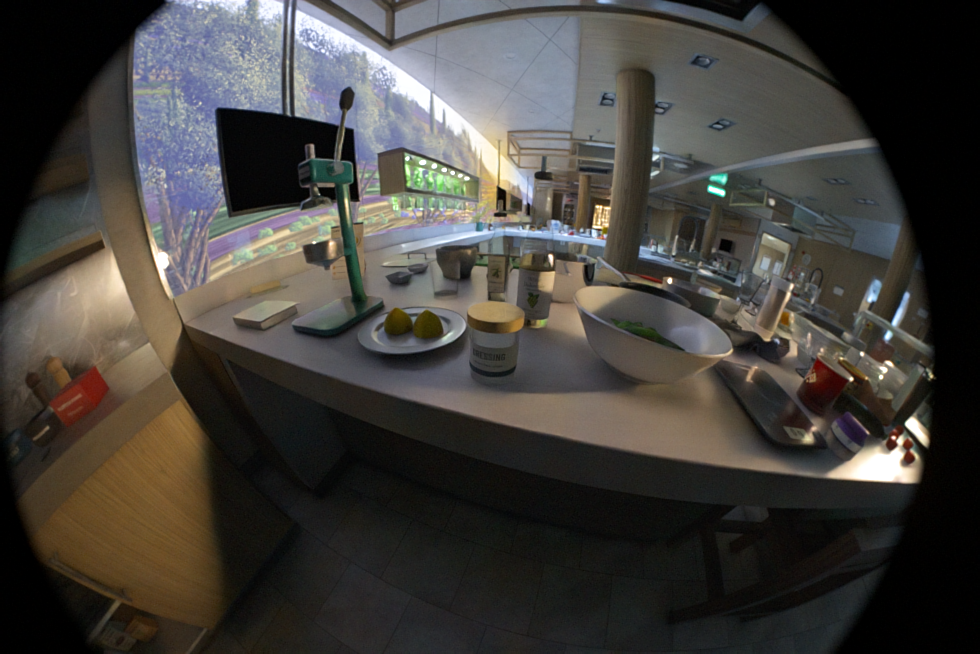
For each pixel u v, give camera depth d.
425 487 1.119
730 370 0.298
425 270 0.931
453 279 0.788
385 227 1.778
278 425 0.772
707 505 0.539
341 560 0.790
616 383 0.312
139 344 0.493
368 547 0.854
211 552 0.442
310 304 0.645
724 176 2.061
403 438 0.887
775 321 0.418
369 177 1.447
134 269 0.422
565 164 4.469
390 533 0.916
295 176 0.762
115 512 0.199
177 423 0.394
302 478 0.920
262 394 0.696
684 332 0.327
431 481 1.008
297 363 0.370
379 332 0.437
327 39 0.624
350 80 0.927
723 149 1.375
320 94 0.823
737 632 0.321
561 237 3.480
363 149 1.295
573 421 0.258
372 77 1.048
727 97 0.635
